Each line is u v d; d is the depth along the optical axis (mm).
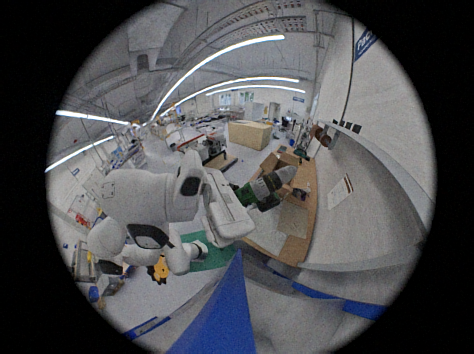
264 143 3137
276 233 543
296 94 3691
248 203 215
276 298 64
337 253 169
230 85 5617
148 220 73
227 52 1148
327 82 638
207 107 8967
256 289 90
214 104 8150
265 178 218
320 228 461
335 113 603
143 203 64
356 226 145
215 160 2409
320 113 1459
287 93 4015
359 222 136
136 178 62
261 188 214
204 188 188
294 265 354
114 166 1507
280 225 582
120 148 4397
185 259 233
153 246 80
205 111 9620
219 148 2163
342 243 180
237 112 6852
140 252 116
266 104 5560
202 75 3187
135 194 56
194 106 9961
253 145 3124
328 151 815
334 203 431
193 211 114
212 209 136
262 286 99
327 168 752
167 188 92
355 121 227
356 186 241
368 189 135
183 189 92
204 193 179
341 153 491
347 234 181
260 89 4826
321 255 270
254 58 1624
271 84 4088
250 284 101
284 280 266
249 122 3164
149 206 71
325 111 1048
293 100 4154
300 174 721
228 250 1077
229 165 2471
